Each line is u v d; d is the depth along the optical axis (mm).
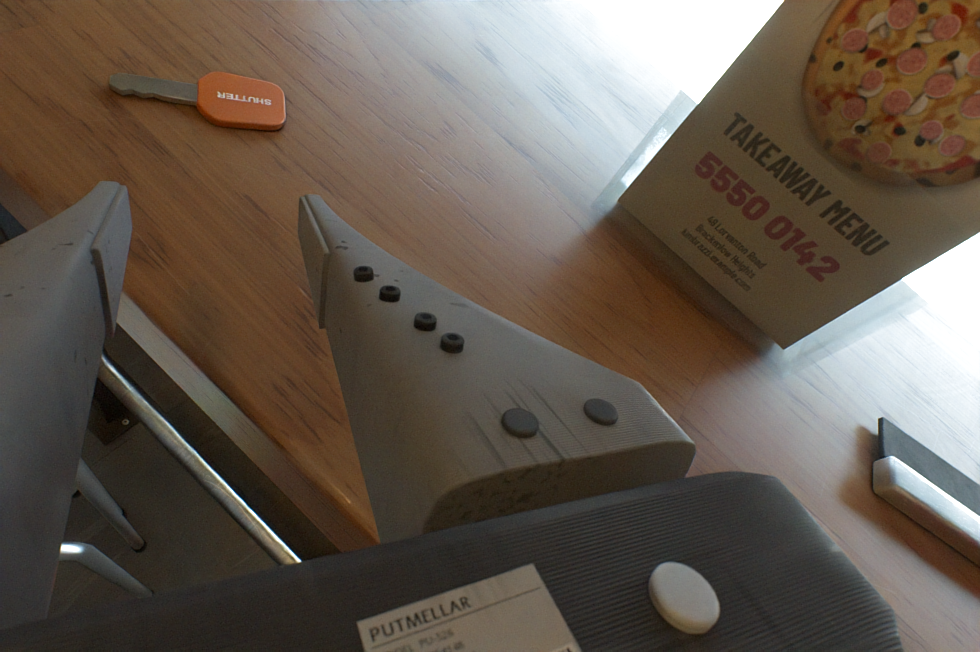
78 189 160
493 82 265
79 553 434
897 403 259
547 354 78
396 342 74
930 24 160
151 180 170
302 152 198
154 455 924
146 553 854
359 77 230
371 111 223
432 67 252
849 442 232
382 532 72
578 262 224
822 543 55
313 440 150
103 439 902
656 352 216
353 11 251
